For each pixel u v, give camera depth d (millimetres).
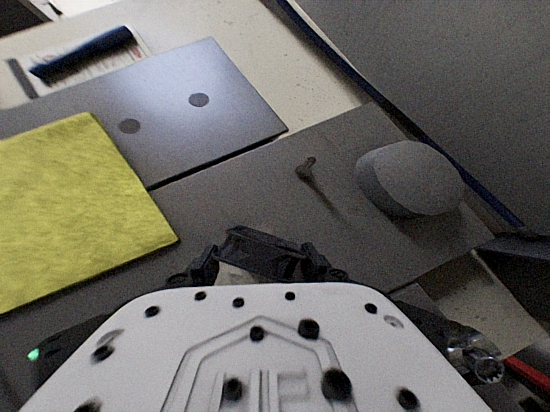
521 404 874
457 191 164
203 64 210
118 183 182
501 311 231
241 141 200
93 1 1294
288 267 134
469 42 221
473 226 194
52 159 183
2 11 904
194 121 201
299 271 184
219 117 203
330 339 54
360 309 66
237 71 210
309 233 189
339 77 268
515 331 229
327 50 260
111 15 272
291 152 199
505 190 292
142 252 175
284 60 269
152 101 203
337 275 108
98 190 181
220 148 198
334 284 80
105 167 184
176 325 58
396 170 162
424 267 187
